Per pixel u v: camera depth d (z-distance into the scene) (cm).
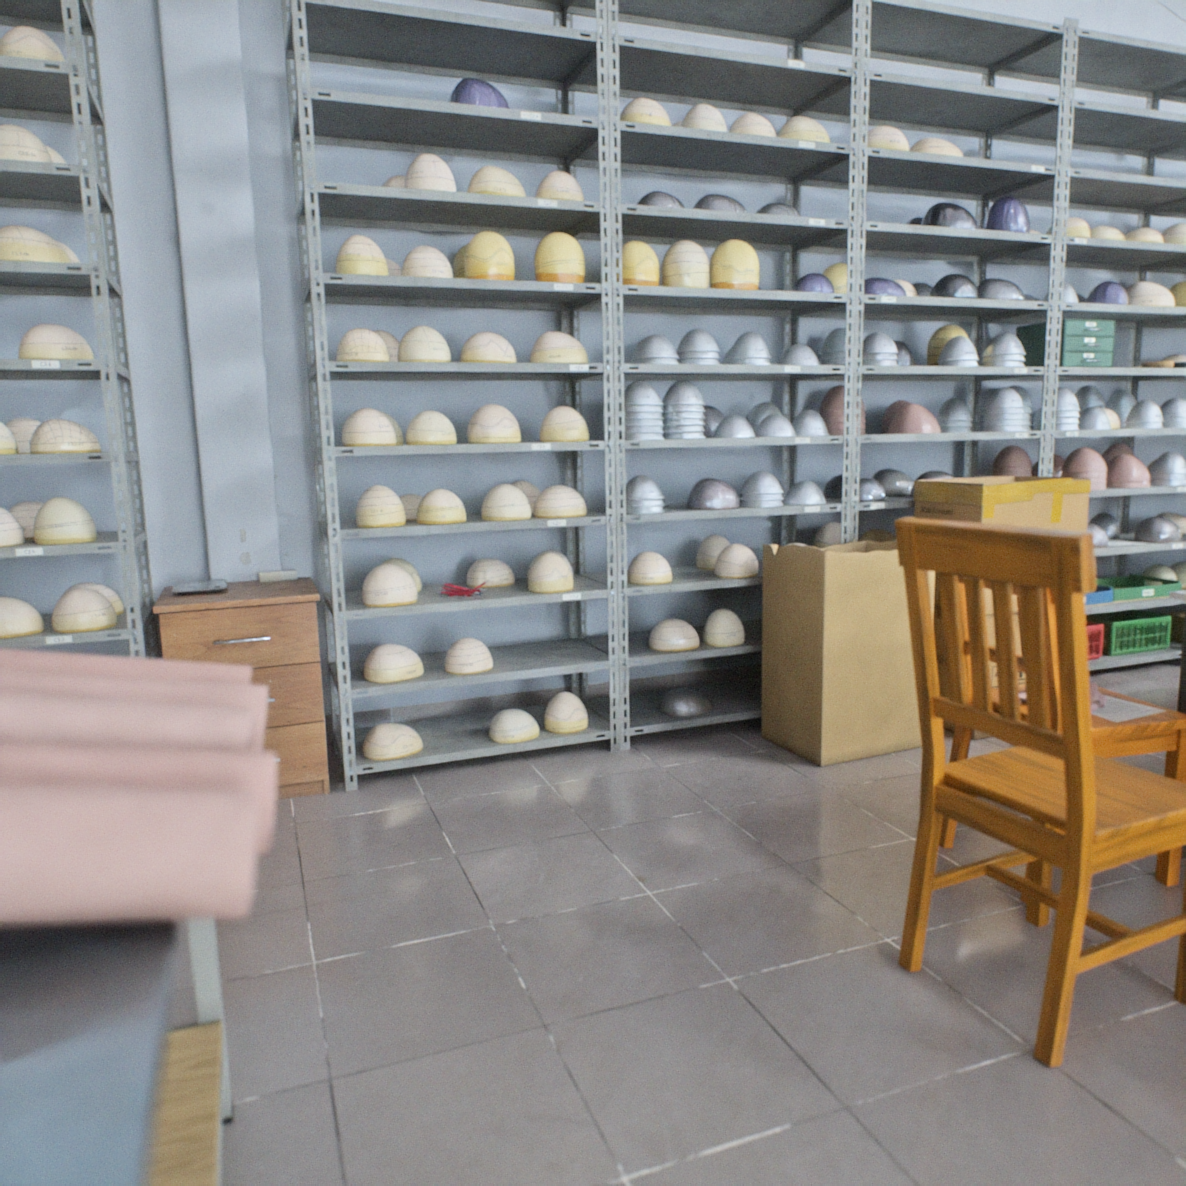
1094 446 486.8
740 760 338.2
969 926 220.6
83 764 90.6
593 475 390.8
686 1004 192.7
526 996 196.7
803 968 204.7
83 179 264.4
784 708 344.9
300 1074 173.9
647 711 373.4
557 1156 152.4
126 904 78.0
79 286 303.5
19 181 278.1
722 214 335.0
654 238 373.6
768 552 346.5
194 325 318.7
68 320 315.7
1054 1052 170.2
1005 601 169.4
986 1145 152.6
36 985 73.6
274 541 338.2
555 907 234.2
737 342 354.3
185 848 79.0
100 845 76.7
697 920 226.2
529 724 341.5
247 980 205.1
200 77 308.5
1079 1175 146.0
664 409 347.9
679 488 405.7
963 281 379.4
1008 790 186.6
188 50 306.2
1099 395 450.6
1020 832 177.8
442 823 288.0
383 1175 149.3
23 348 270.4
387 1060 177.2
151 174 318.0
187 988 202.7
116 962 76.7
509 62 332.5
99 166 303.3
